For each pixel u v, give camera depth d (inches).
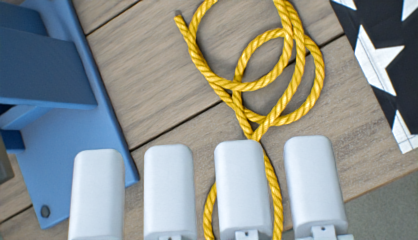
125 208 27.02
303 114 23.75
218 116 25.39
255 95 24.77
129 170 26.45
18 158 28.89
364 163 22.95
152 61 26.72
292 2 24.27
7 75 23.04
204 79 25.70
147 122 26.71
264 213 7.08
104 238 7.01
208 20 25.71
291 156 7.54
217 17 25.55
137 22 27.09
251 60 24.89
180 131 26.07
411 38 22.34
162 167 7.45
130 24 27.23
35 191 28.43
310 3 23.98
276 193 23.96
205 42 25.73
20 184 29.41
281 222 23.89
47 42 26.08
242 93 25.00
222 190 7.29
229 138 25.16
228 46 25.31
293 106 24.13
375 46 22.86
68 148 27.75
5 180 21.78
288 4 23.98
